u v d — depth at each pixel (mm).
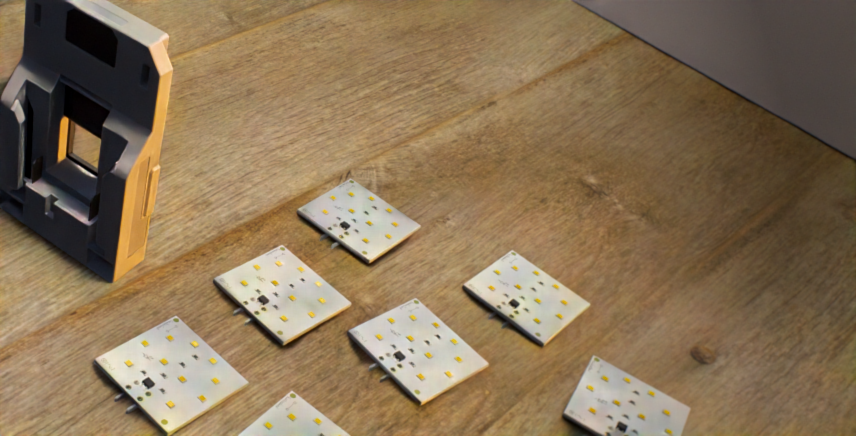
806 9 686
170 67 439
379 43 716
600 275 565
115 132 461
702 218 620
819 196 657
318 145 615
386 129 638
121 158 458
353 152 615
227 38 689
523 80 708
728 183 652
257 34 699
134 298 498
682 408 495
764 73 721
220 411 455
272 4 733
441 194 597
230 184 574
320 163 602
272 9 728
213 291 509
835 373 535
